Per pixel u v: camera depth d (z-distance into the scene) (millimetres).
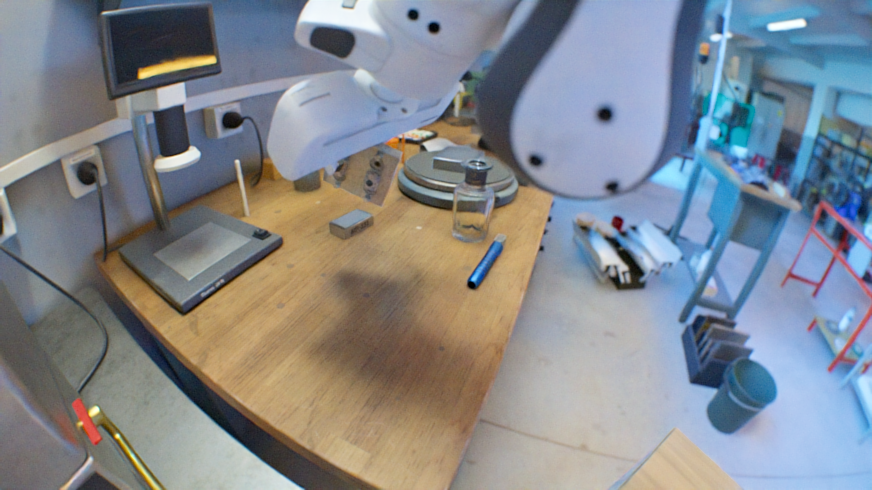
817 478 585
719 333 1201
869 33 1064
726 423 936
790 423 889
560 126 121
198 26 331
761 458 798
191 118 597
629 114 109
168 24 290
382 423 276
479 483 909
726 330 1180
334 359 335
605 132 116
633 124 111
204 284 383
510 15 185
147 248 437
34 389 101
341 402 290
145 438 244
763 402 883
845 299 1671
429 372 331
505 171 728
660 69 97
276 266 465
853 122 4343
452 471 239
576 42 101
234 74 664
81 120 362
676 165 4790
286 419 265
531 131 129
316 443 250
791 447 782
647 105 106
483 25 186
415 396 304
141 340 571
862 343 1170
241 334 346
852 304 1595
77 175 356
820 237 1455
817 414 867
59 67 284
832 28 1879
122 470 173
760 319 1564
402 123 323
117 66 245
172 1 443
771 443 841
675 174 4269
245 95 699
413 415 286
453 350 359
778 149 6109
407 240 552
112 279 387
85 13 287
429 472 237
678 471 213
